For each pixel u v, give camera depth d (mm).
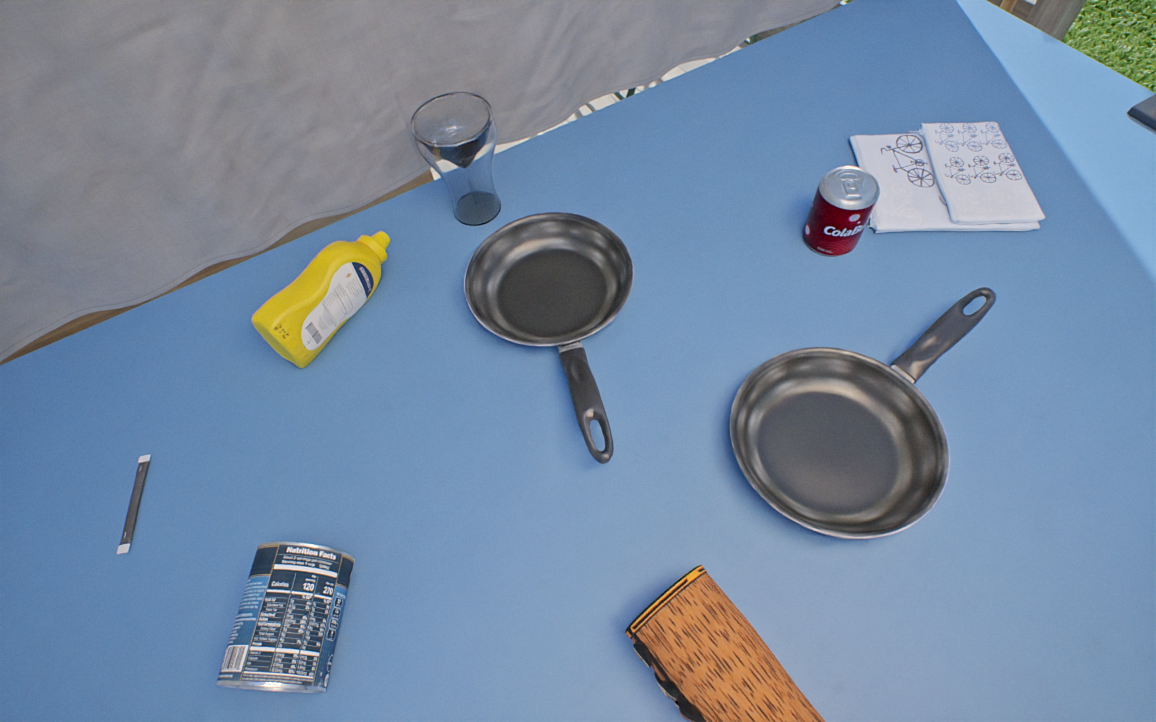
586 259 794
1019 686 517
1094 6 2291
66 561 646
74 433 728
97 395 754
